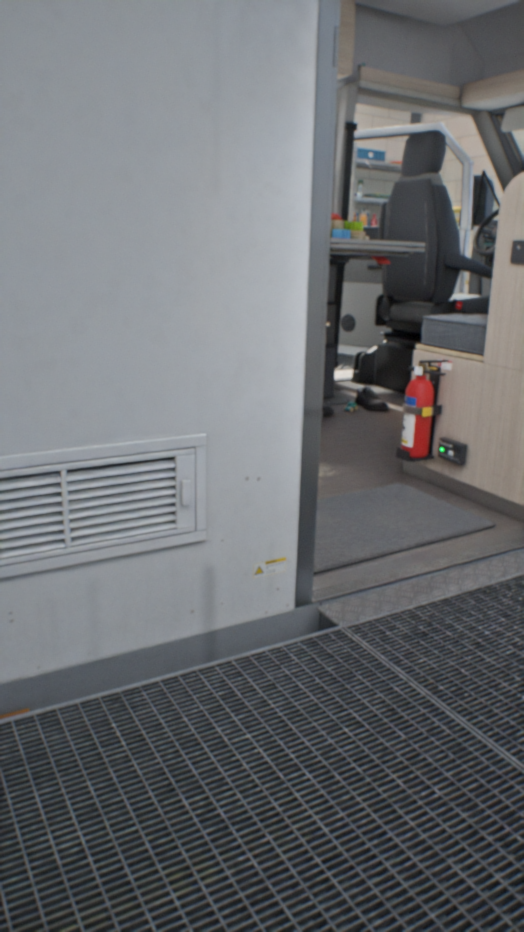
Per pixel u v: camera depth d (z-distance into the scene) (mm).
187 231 1040
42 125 899
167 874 754
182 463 1135
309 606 1367
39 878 737
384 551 1604
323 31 1054
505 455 1857
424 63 3738
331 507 1880
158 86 959
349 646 1225
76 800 852
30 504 1028
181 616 1227
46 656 1116
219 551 1229
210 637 1266
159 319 1057
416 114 7725
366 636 1256
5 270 928
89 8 886
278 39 1025
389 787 892
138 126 961
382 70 3655
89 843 798
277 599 1326
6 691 1093
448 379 2011
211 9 964
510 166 3909
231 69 1003
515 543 1677
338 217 2919
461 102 3600
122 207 982
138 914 704
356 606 1364
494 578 1498
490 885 748
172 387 1098
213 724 1006
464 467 1999
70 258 966
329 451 2458
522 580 1506
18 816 829
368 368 3795
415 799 870
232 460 1191
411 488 2054
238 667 1149
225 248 1078
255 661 1169
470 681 1124
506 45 3593
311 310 1184
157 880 749
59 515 1061
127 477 1101
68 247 961
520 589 1456
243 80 1017
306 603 1362
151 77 951
